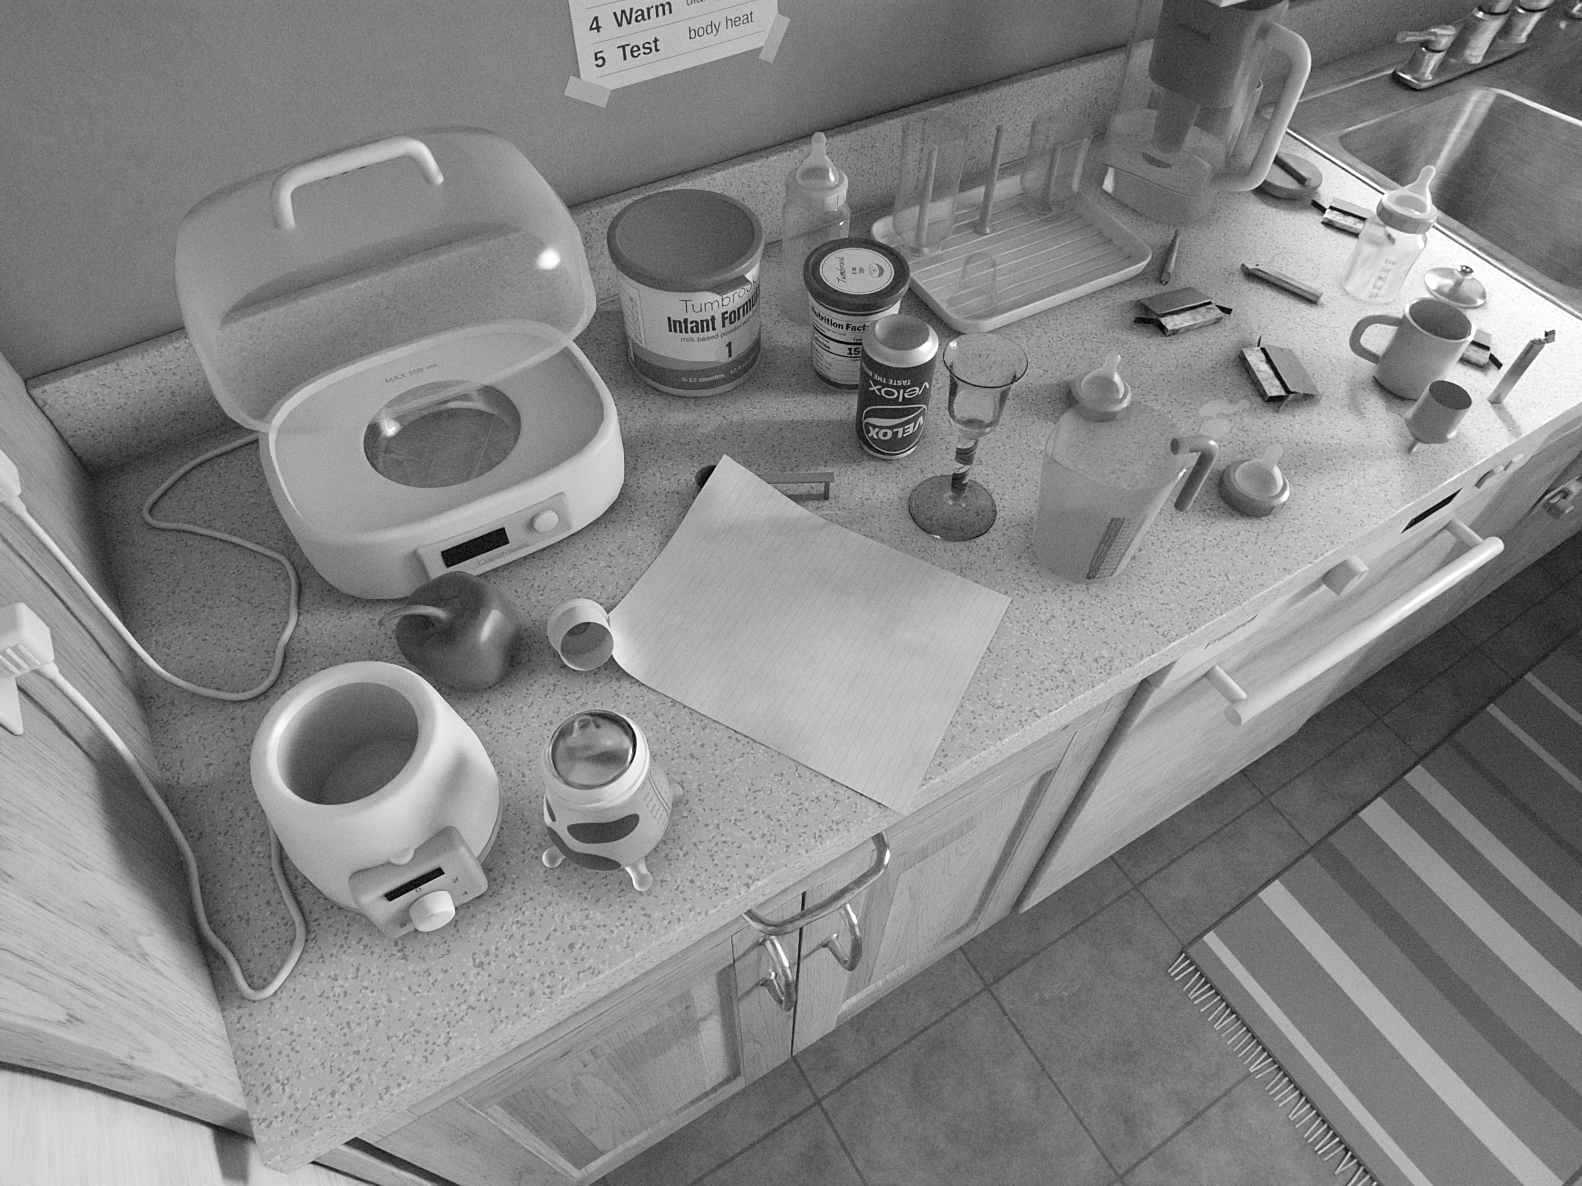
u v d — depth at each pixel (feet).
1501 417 3.146
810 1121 4.574
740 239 2.869
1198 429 3.065
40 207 2.352
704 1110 4.243
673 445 2.966
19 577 1.969
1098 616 2.629
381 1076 1.917
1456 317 3.090
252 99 2.431
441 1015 1.990
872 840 2.791
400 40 2.522
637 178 3.181
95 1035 1.463
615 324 3.291
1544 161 4.423
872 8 3.195
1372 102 4.359
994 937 5.104
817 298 2.853
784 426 3.029
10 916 1.393
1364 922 5.176
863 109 3.462
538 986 2.030
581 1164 3.851
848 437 3.008
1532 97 4.419
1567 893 5.289
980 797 3.078
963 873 3.706
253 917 2.093
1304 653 3.992
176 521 2.735
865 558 2.721
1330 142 4.128
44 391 2.584
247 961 2.037
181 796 2.251
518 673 2.474
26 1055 1.373
